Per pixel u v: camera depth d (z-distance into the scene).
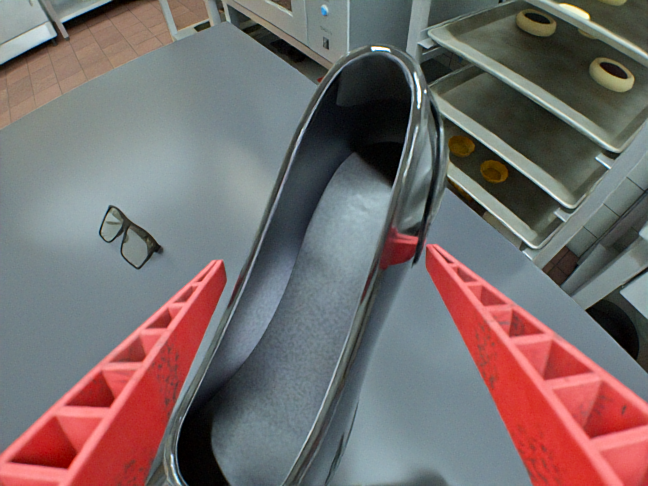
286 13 0.923
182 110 0.776
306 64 1.411
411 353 0.483
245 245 0.582
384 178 0.153
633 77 0.554
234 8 1.341
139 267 0.554
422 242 0.124
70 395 0.064
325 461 0.129
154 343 0.088
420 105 0.090
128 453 0.062
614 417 0.055
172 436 0.127
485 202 0.784
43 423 0.057
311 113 0.107
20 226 0.622
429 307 0.517
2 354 0.489
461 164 0.846
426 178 0.107
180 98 0.801
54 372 0.476
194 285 0.114
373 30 0.809
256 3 1.020
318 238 0.157
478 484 0.394
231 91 0.805
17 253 0.589
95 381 0.071
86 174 0.685
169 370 0.084
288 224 0.147
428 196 0.114
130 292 0.543
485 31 0.665
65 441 0.061
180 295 0.107
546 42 0.649
